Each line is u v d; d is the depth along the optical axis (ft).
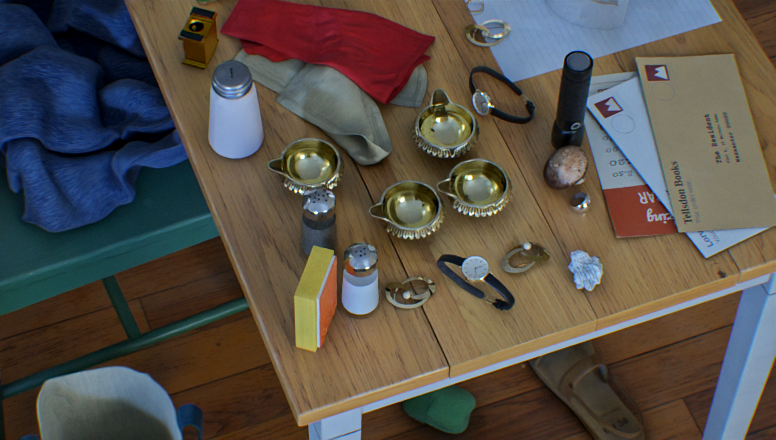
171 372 9.081
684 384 9.089
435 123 6.815
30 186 7.555
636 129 6.836
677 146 6.792
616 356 9.168
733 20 7.152
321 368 6.299
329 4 7.164
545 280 6.502
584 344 9.151
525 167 6.763
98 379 8.015
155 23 7.100
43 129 7.612
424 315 6.420
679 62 7.013
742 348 7.395
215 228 7.952
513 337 6.376
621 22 7.044
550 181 6.662
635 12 7.164
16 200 7.791
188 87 6.936
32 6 8.220
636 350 9.188
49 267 7.622
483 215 6.551
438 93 6.789
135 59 8.052
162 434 8.386
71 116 7.709
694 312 9.312
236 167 6.743
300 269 6.511
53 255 7.647
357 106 6.811
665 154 6.770
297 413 6.210
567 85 6.522
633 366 9.139
